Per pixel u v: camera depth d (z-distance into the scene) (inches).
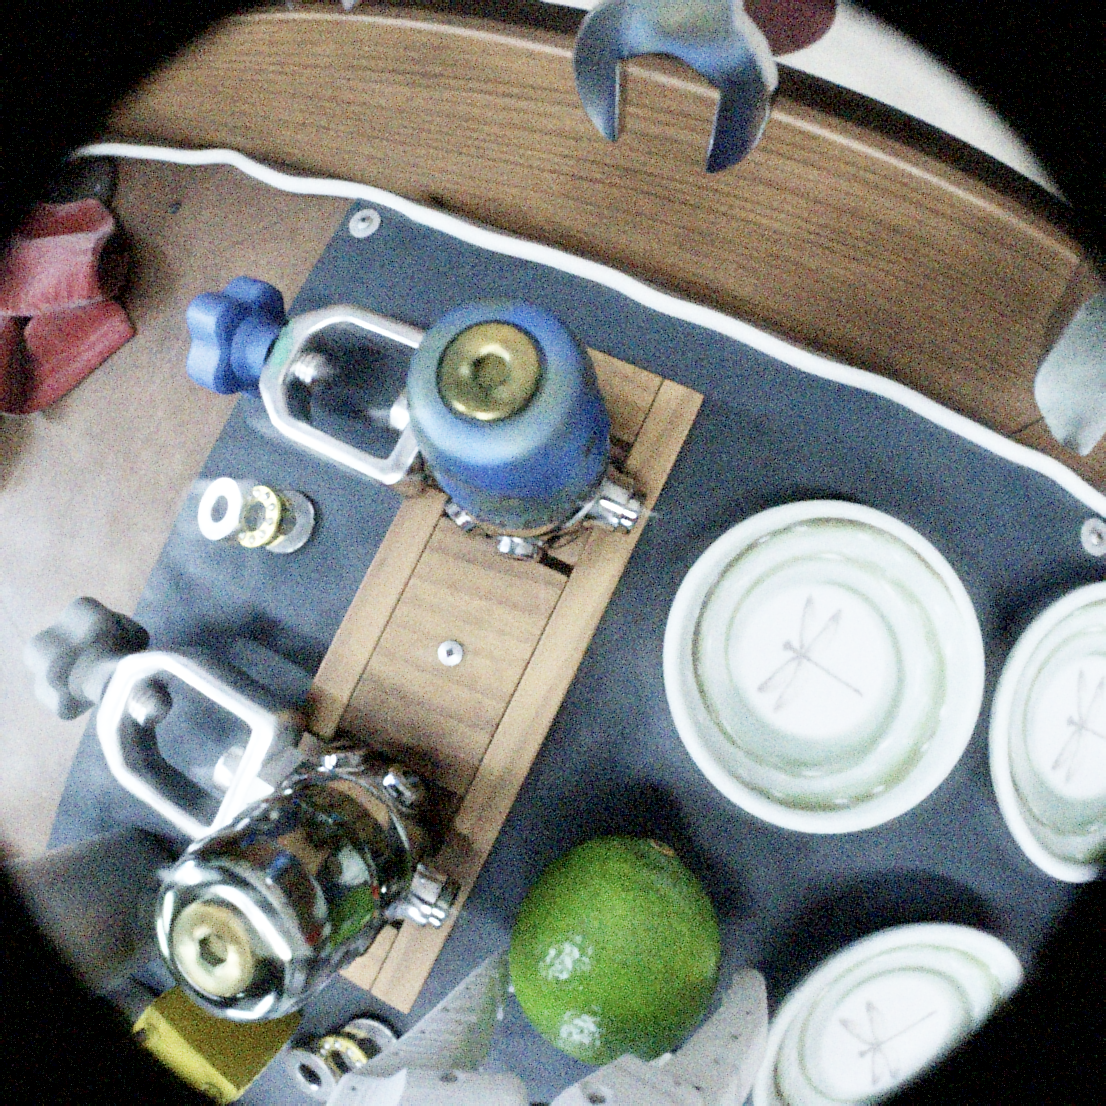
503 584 6.65
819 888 6.56
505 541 5.91
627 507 5.81
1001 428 6.93
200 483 8.21
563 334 4.01
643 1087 3.50
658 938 4.88
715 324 7.48
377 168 8.08
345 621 6.79
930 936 5.50
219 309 6.19
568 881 5.41
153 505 8.39
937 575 6.10
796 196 5.31
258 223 8.92
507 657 6.52
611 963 4.77
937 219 4.68
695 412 6.69
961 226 4.59
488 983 5.50
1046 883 6.18
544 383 3.98
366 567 7.74
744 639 6.75
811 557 6.72
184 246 9.05
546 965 4.98
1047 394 3.55
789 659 6.66
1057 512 6.83
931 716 6.16
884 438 7.22
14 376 8.47
